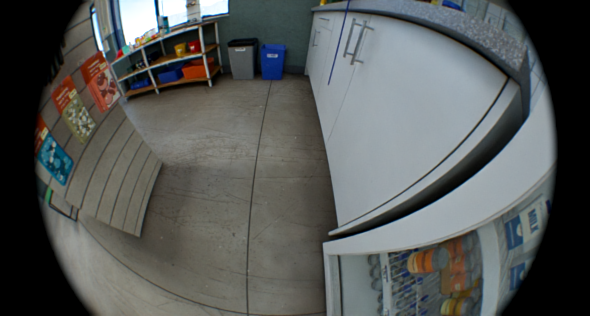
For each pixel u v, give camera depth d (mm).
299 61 1703
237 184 821
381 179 346
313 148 1051
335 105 709
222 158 914
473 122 104
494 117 65
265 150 994
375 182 371
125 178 434
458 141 135
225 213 706
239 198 771
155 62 1111
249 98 1356
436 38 131
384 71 317
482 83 74
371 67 375
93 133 214
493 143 97
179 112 1160
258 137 1058
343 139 611
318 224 733
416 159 231
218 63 1610
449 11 61
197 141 974
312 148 1050
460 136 131
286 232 692
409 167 250
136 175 525
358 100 477
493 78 51
